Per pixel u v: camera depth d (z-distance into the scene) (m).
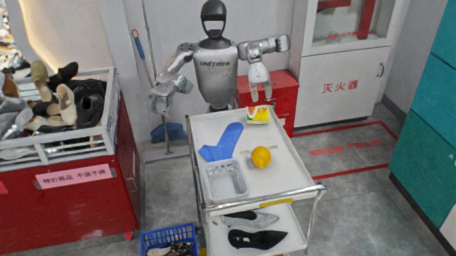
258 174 1.256
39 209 1.678
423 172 1.943
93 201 1.725
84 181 1.630
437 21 2.290
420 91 1.871
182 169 2.457
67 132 1.471
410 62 2.622
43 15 2.079
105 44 2.275
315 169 2.425
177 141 2.710
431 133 1.835
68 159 1.546
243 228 1.443
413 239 1.955
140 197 2.259
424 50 2.455
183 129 2.685
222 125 1.499
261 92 2.364
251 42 1.469
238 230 1.341
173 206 2.192
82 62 2.315
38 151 1.481
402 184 2.153
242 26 2.354
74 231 1.829
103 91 1.729
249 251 1.357
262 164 1.239
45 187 1.601
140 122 2.605
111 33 2.151
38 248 1.967
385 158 2.498
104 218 1.818
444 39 1.648
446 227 1.824
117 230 1.899
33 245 1.828
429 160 1.880
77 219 1.778
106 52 2.310
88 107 1.631
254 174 1.256
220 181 1.227
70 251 1.949
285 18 2.388
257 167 1.285
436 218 1.887
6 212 1.644
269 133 1.446
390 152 2.548
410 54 2.608
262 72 1.314
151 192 2.291
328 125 2.828
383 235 1.984
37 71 1.820
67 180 1.604
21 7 1.975
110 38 2.169
